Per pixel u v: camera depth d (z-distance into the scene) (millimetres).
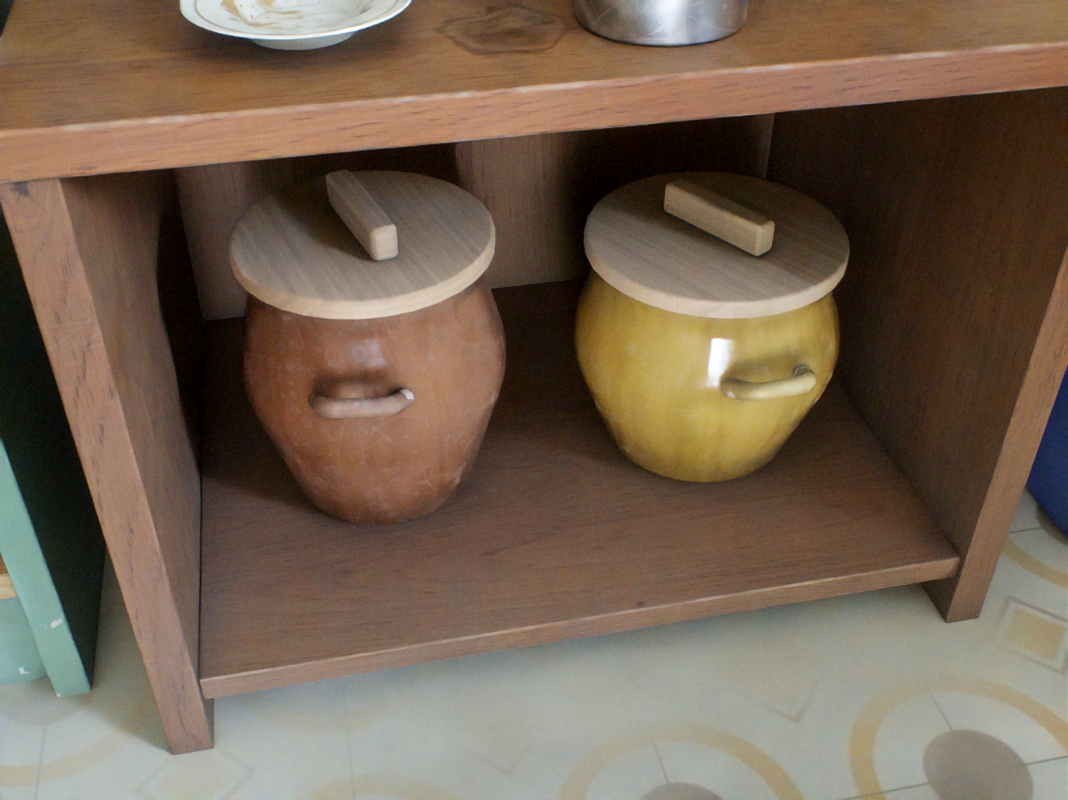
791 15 616
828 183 977
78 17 613
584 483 903
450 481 853
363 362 750
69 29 600
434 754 787
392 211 805
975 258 774
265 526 866
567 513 877
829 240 833
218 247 1034
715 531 862
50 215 539
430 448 797
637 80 553
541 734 799
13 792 764
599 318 845
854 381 976
